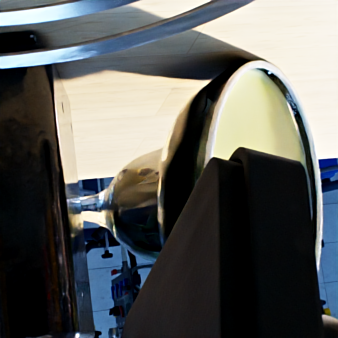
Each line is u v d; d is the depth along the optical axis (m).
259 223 0.060
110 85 0.346
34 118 0.265
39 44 0.274
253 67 0.327
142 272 4.018
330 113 0.444
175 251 0.072
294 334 0.054
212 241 0.061
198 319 0.060
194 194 0.070
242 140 0.330
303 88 0.388
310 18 0.298
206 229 0.064
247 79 0.337
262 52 0.329
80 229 0.308
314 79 0.376
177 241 0.072
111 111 0.385
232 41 0.312
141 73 0.335
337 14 0.298
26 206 0.259
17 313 0.252
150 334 0.073
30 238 0.257
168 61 0.325
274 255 0.058
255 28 0.301
